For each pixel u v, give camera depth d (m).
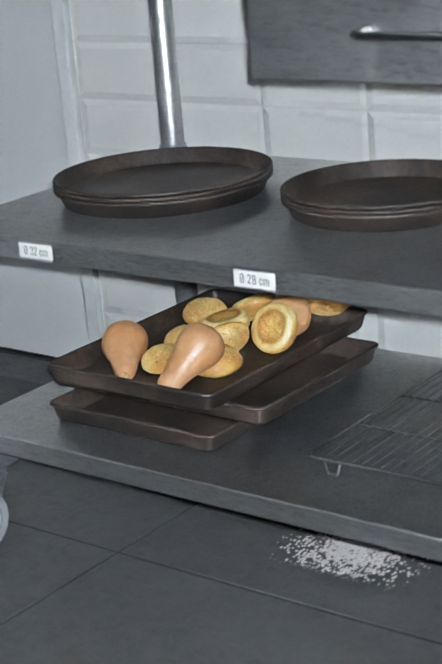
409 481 1.874
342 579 2.064
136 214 2.041
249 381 2.045
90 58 2.619
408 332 2.381
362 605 1.990
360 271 1.712
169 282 2.663
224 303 2.431
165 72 2.417
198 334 2.053
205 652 1.906
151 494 2.390
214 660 1.886
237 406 2.011
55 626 2.003
